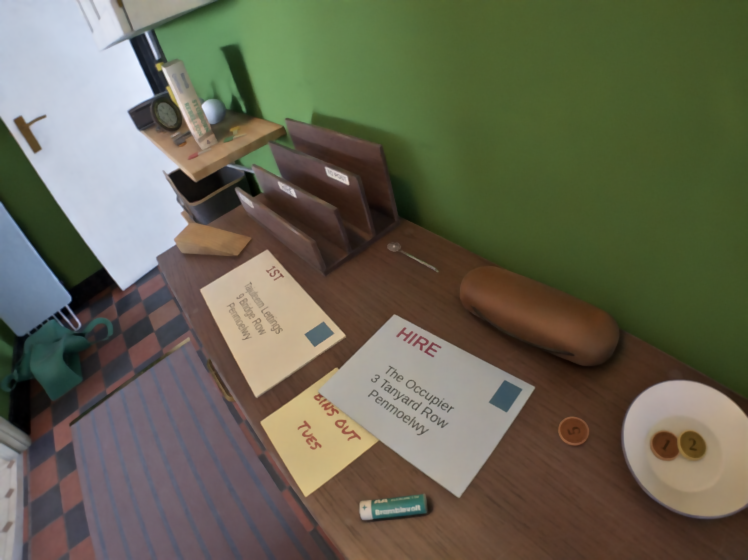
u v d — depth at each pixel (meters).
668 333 0.338
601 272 0.369
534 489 0.267
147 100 1.010
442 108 0.412
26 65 1.321
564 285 0.420
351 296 0.461
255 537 0.979
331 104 0.580
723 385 0.282
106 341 1.738
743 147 0.207
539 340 0.336
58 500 1.132
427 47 0.375
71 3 1.356
